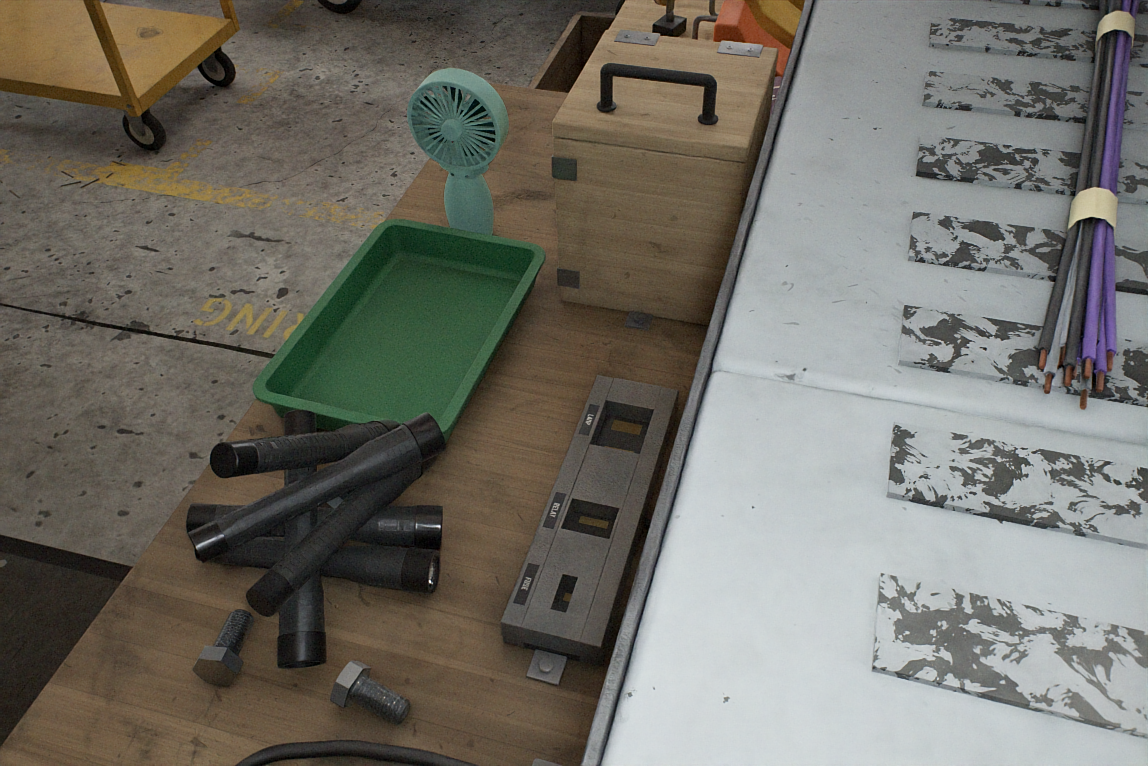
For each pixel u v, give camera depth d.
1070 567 0.225
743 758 0.195
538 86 2.451
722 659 0.210
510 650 0.714
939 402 0.263
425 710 0.683
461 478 0.828
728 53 0.925
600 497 0.776
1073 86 0.372
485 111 0.943
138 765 0.661
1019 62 0.390
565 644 0.695
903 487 0.239
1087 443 0.250
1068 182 0.328
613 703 0.204
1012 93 0.370
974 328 0.279
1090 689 0.202
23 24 3.031
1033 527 0.232
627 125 0.840
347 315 0.967
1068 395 0.262
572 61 2.703
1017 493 0.237
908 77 0.384
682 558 0.228
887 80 0.383
